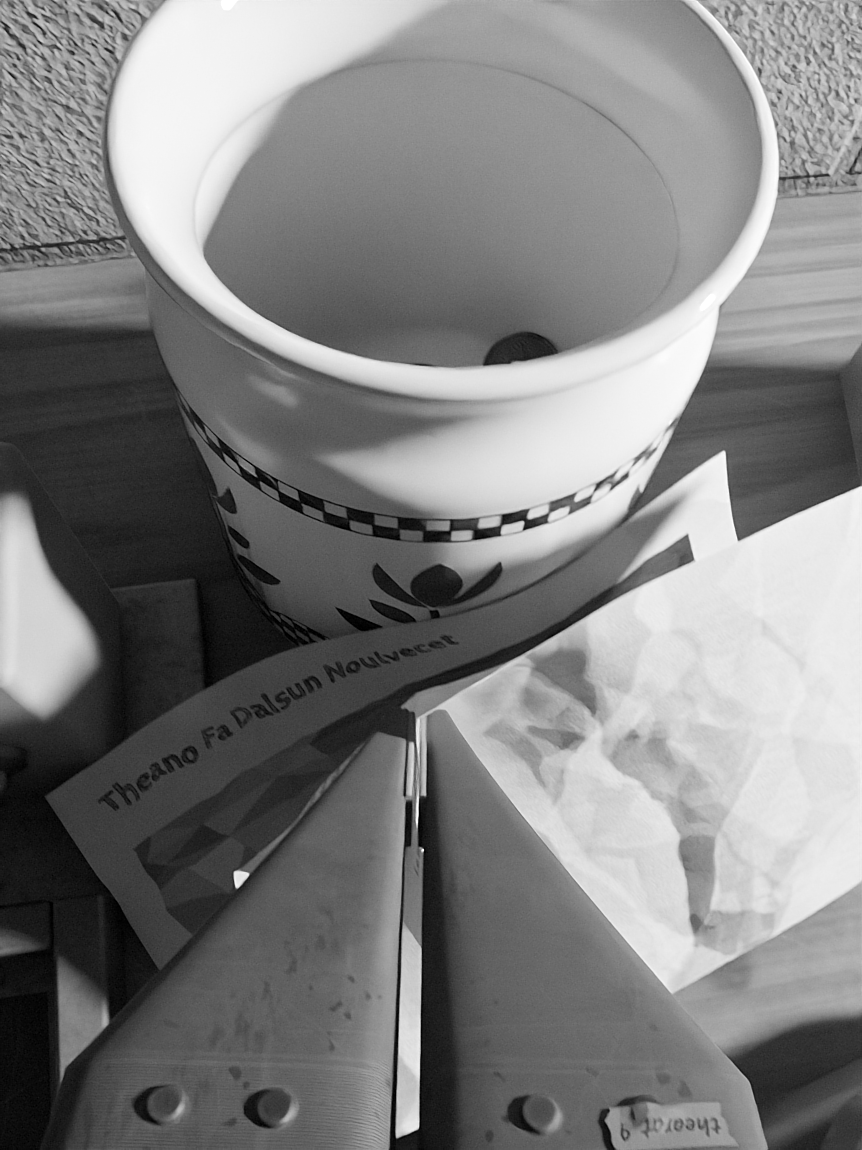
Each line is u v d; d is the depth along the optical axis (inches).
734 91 7.97
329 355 6.67
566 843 8.90
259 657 12.61
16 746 9.57
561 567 10.06
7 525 8.55
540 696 7.83
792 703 8.84
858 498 8.27
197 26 8.19
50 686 8.96
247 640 12.70
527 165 10.97
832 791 9.53
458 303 13.46
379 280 12.99
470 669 11.21
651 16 8.47
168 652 12.24
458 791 6.42
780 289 15.36
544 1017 4.83
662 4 8.39
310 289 12.54
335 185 11.25
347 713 11.35
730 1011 11.12
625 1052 4.66
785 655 8.55
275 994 4.91
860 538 8.48
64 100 12.69
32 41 11.86
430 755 6.79
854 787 9.66
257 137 9.95
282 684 11.14
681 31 8.32
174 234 7.30
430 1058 4.71
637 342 6.81
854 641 8.95
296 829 6.06
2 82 12.30
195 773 11.10
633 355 6.81
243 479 8.87
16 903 10.98
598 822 8.81
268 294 11.96
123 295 14.82
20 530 8.68
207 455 9.30
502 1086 4.49
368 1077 4.55
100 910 10.19
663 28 8.42
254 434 8.09
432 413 7.39
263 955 5.14
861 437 13.96
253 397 7.97
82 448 13.74
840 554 8.41
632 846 8.98
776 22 13.28
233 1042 4.65
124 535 13.23
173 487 13.54
